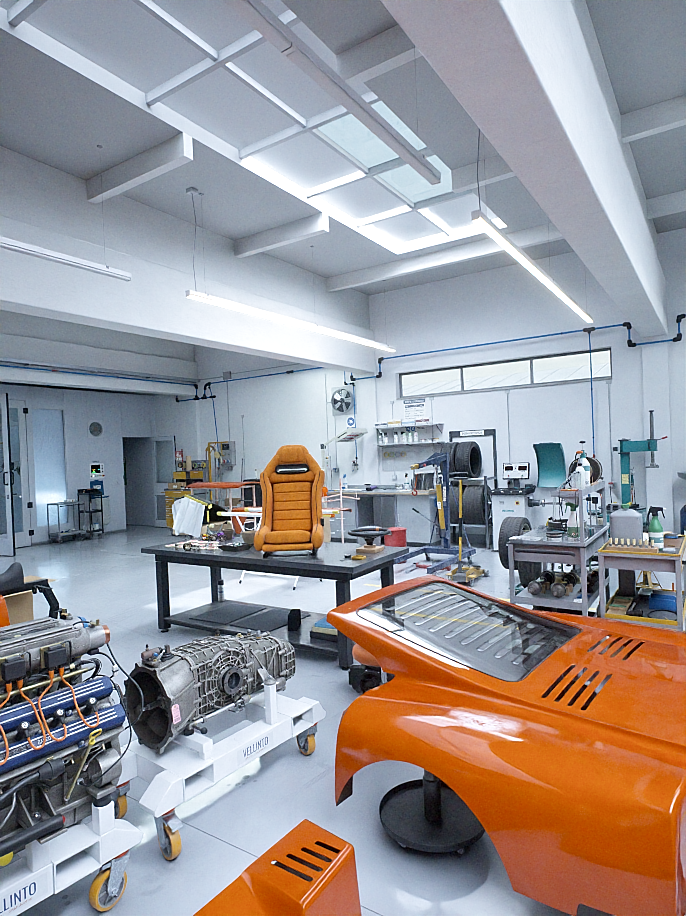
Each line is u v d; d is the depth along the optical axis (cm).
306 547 437.3
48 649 191.1
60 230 551.8
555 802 177.2
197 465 1197.9
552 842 175.5
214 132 524.1
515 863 181.8
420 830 223.9
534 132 263.7
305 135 534.9
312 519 478.1
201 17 387.0
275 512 483.3
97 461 1242.7
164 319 641.8
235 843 232.1
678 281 774.5
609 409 824.5
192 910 198.5
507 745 196.7
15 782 173.4
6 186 510.6
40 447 1145.6
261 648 279.9
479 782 191.9
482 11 189.3
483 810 189.3
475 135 521.0
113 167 551.2
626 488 798.6
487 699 232.1
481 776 192.3
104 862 196.0
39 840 171.4
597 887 167.8
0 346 935.0
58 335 1027.3
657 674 242.2
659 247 785.5
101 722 188.8
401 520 937.7
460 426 951.4
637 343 794.3
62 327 1034.0
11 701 192.2
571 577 420.0
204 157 540.4
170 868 219.4
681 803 165.6
